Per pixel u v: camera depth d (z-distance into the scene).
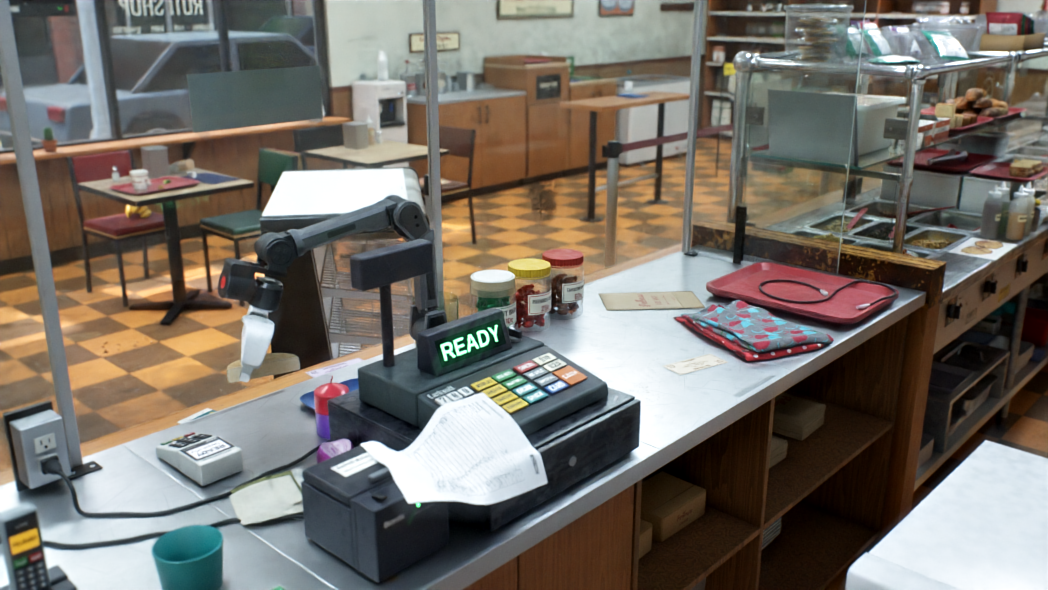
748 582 2.413
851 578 1.541
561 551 1.724
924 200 4.005
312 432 1.896
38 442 1.623
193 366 4.662
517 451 1.569
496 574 1.593
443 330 1.728
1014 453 1.925
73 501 1.586
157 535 1.532
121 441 1.977
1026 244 3.464
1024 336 4.423
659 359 2.271
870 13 10.366
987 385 3.710
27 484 1.636
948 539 1.624
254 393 2.213
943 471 3.647
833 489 3.123
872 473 3.013
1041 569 1.540
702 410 1.995
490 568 1.504
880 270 2.869
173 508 1.604
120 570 1.444
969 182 3.864
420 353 1.720
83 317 5.360
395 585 1.408
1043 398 4.299
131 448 1.829
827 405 3.040
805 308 2.586
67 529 1.554
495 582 1.596
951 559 1.567
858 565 1.553
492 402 1.647
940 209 3.837
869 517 3.055
